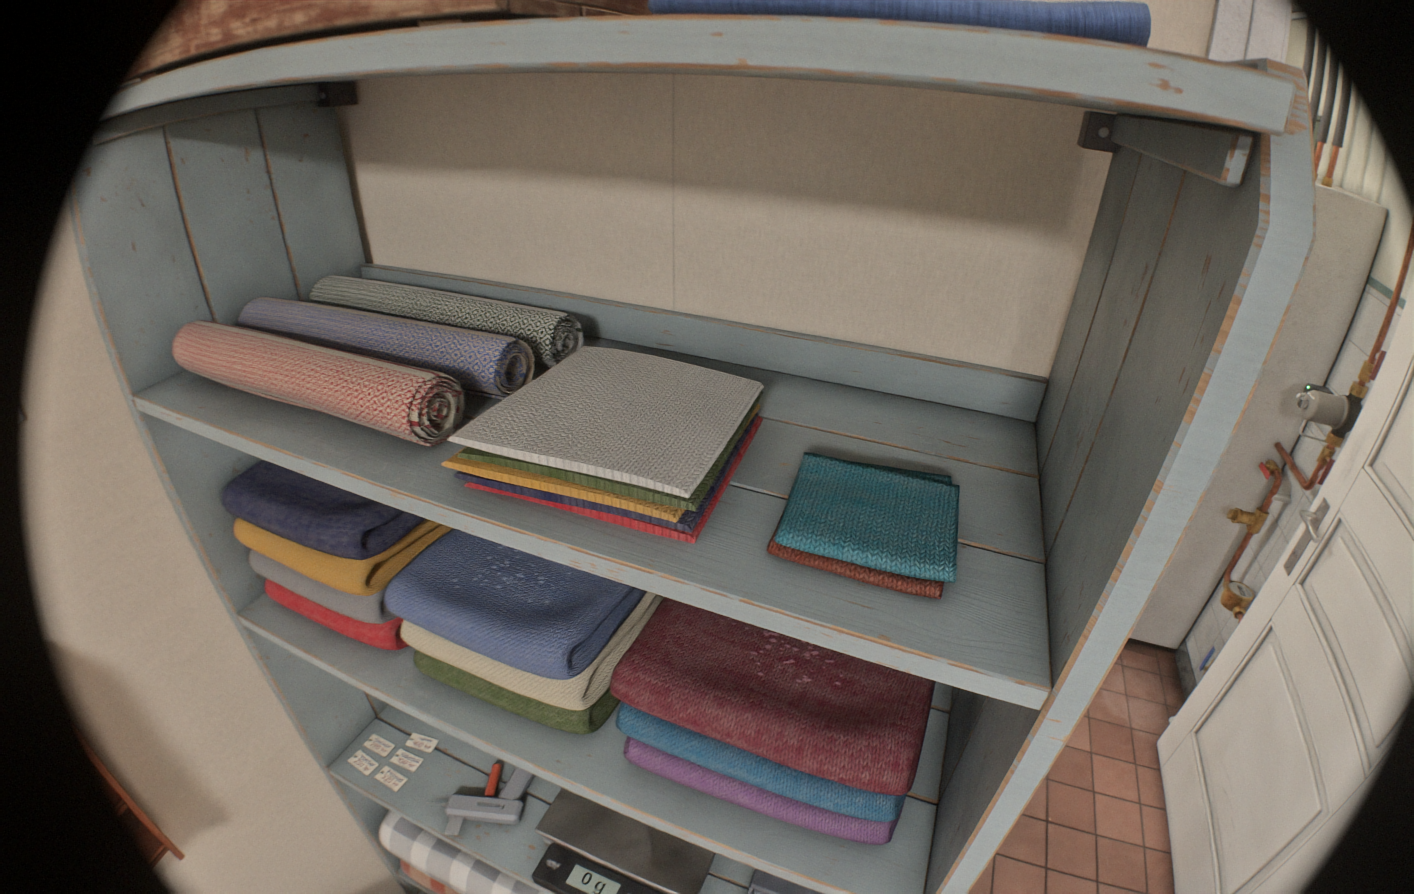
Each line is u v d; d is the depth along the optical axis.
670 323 0.684
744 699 0.516
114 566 0.606
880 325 0.638
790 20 0.220
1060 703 0.328
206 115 0.563
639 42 0.242
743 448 0.522
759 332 0.651
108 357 0.563
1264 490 1.881
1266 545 1.838
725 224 0.644
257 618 0.735
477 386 0.565
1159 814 1.738
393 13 0.288
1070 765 1.896
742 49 0.230
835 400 0.616
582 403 0.494
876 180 0.571
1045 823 1.731
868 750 0.480
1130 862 1.615
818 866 0.533
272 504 0.645
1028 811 1.765
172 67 0.380
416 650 0.672
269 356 0.528
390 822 1.033
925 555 0.386
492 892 0.965
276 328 0.619
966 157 0.534
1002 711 0.434
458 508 0.441
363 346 0.584
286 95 0.641
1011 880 1.589
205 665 0.738
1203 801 1.551
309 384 0.509
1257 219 0.198
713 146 0.609
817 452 0.529
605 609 0.613
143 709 0.655
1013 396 0.588
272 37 0.317
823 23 0.216
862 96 0.540
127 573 0.623
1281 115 0.177
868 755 0.478
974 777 0.463
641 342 0.709
